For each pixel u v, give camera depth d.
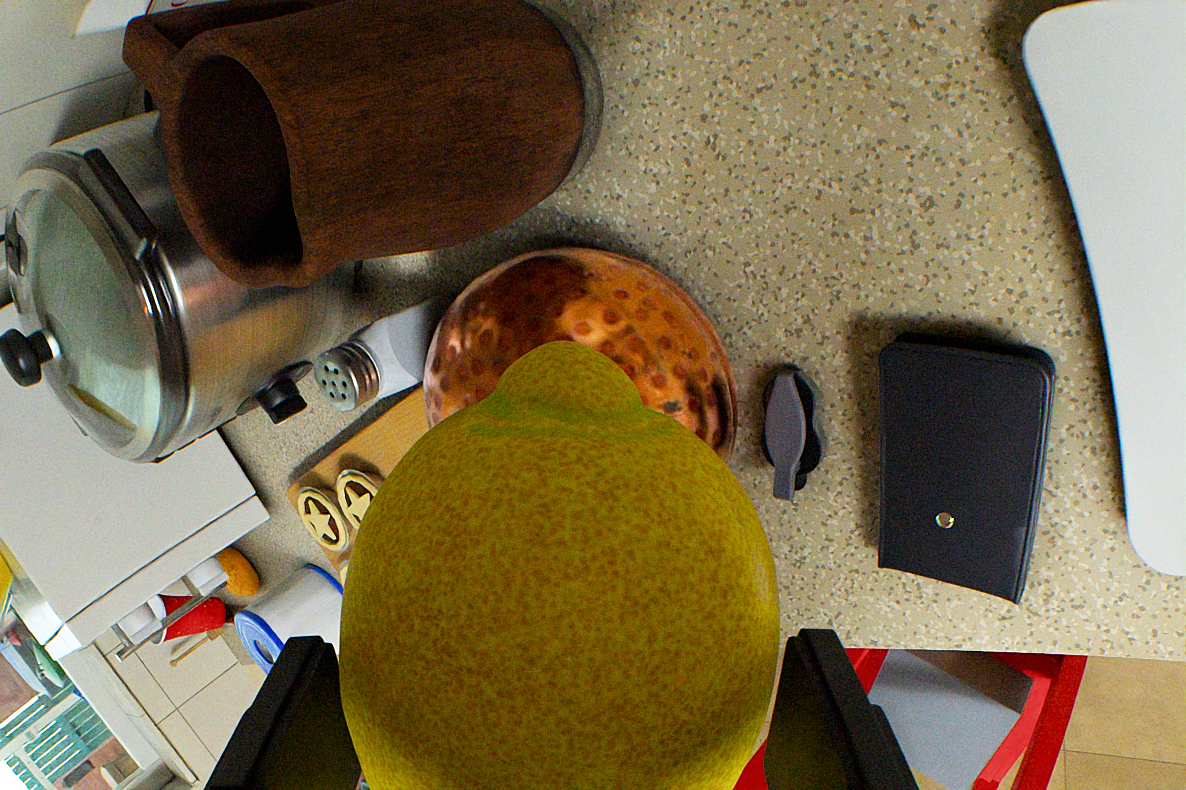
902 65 0.160
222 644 1.261
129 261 0.322
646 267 0.298
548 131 0.231
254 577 0.928
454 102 0.202
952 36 0.138
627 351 0.283
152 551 0.696
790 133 0.212
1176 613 0.222
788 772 0.110
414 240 0.256
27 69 0.322
